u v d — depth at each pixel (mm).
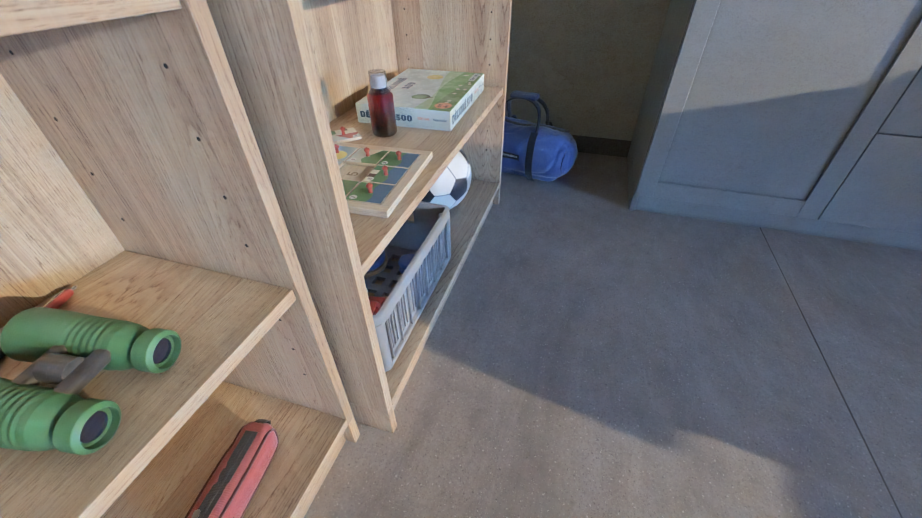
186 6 294
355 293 513
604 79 1539
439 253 919
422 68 1181
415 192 666
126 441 335
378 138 850
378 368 619
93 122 404
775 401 797
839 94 993
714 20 977
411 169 707
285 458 628
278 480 602
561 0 1424
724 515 640
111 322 380
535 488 673
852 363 868
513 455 716
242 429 612
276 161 413
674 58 1075
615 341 919
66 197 471
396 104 888
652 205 1341
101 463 321
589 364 869
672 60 1098
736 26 972
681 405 791
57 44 354
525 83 1635
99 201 490
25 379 335
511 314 987
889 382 830
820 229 1228
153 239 507
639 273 1106
